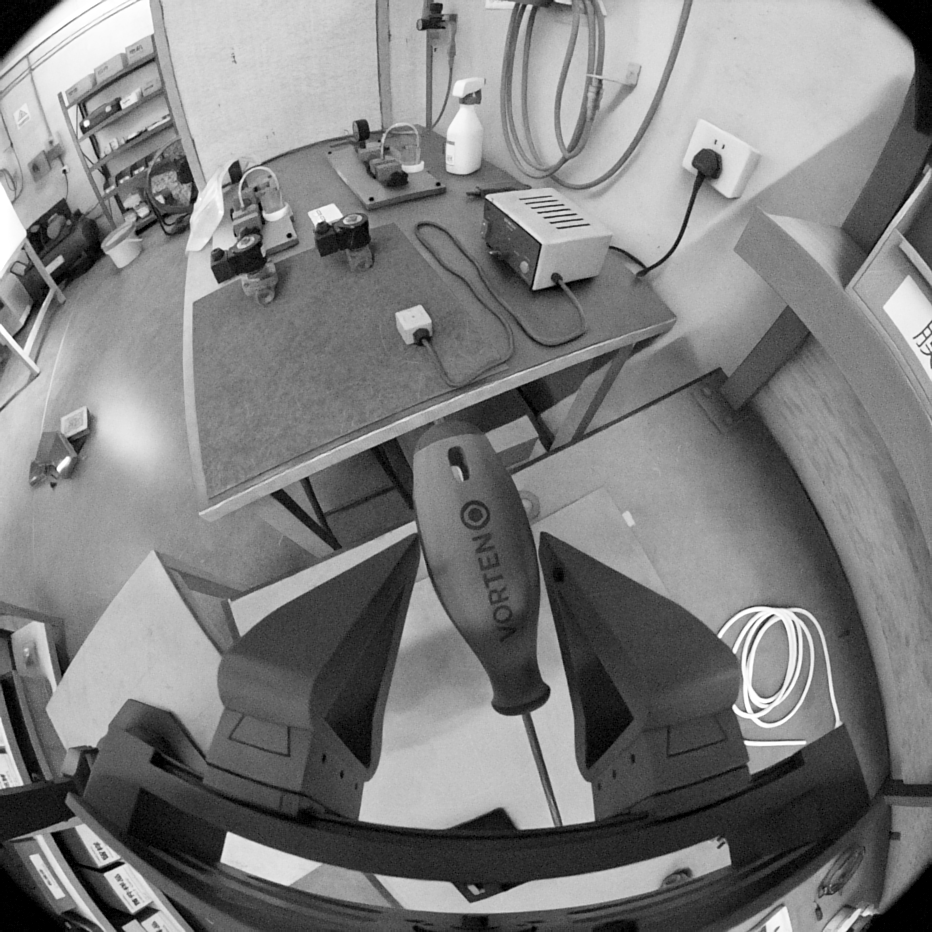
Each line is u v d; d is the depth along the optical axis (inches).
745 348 17.77
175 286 66.49
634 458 15.95
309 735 1.98
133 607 15.10
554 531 14.41
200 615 16.43
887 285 3.36
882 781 6.51
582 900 7.43
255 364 17.26
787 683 11.26
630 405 30.53
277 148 31.31
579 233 17.34
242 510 46.09
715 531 14.63
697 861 7.71
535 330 18.77
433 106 32.19
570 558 3.97
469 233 22.46
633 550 14.16
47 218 53.16
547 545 4.51
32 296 70.67
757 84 7.24
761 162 10.44
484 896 7.48
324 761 2.06
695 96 10.77
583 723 3.06
